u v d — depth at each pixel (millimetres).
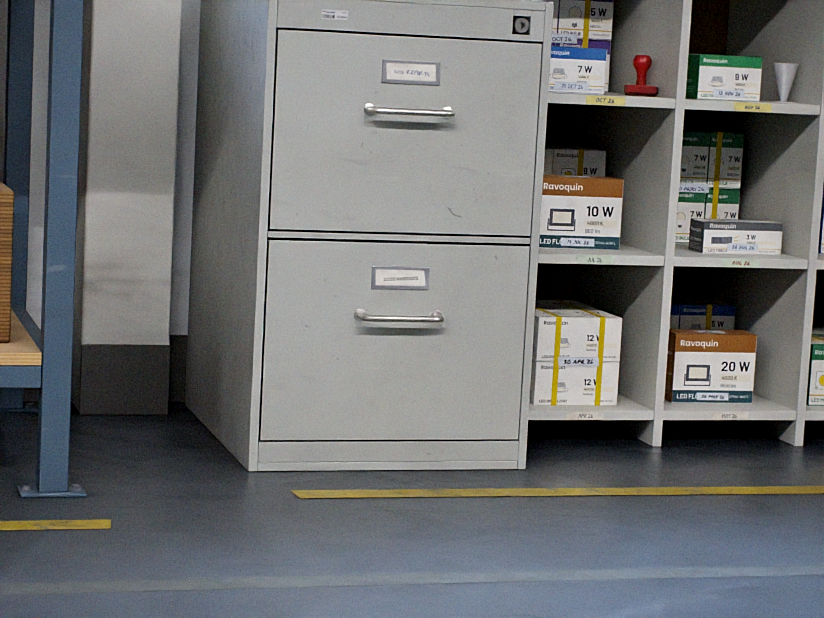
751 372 3564
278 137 3022
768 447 3498
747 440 3552
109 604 2333
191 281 3558
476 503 2948
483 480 3107
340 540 2687
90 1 3396
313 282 3067
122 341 3469
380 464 3137
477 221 3125
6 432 3280
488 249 3136
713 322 3717
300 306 3066
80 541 2611
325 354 3087
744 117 3733
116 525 2705
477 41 3086
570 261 3369
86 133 3422
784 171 3577
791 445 3528
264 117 3014
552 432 3529
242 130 3159
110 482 2959
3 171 3433
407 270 3102
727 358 3550
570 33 3570
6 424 3345
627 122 3578
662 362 3436
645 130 3500
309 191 3046
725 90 3440
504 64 3103
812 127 3480
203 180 3464
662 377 3439
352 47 3034
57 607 2310
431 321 3086
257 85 3058
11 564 2483
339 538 2698
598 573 2587
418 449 3151
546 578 2549
